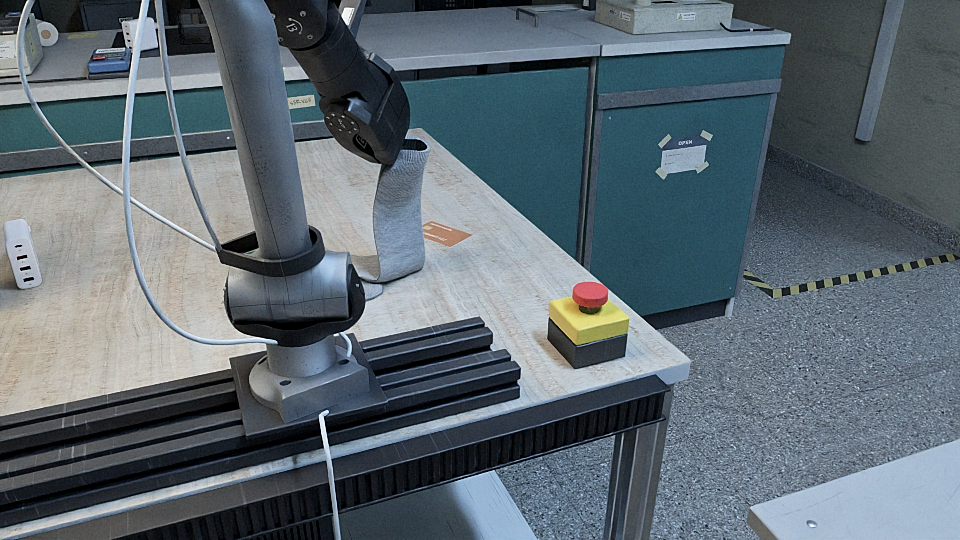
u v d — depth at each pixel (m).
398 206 0.987
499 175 1.989
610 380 0.828
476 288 1.010
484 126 1.912
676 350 0.881
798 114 3.734
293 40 0.740
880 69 3.183
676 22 2.056
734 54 2.074
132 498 0.664
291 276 0.658
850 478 0.826
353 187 1.333
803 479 1.865
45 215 1.219
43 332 0.905
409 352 0.805
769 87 2.152
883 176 3.306
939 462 0.848
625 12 2.042
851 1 3.314
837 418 2.078
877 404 2.133
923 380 2.236
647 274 2.319
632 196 2.168
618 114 2.031
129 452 0.659
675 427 2.044
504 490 1.507
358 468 0.706
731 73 2.099
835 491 0.809
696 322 2.527
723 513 1.765
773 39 2.082
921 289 2.739
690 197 2.244
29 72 1.589
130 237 0.483
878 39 3.167
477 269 1.059
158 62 1.710
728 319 2.546
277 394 0.695
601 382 0.824
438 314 0.950
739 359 2.334
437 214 1.229
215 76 1.622
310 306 0.675
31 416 0.701
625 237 2.225
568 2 5.832
